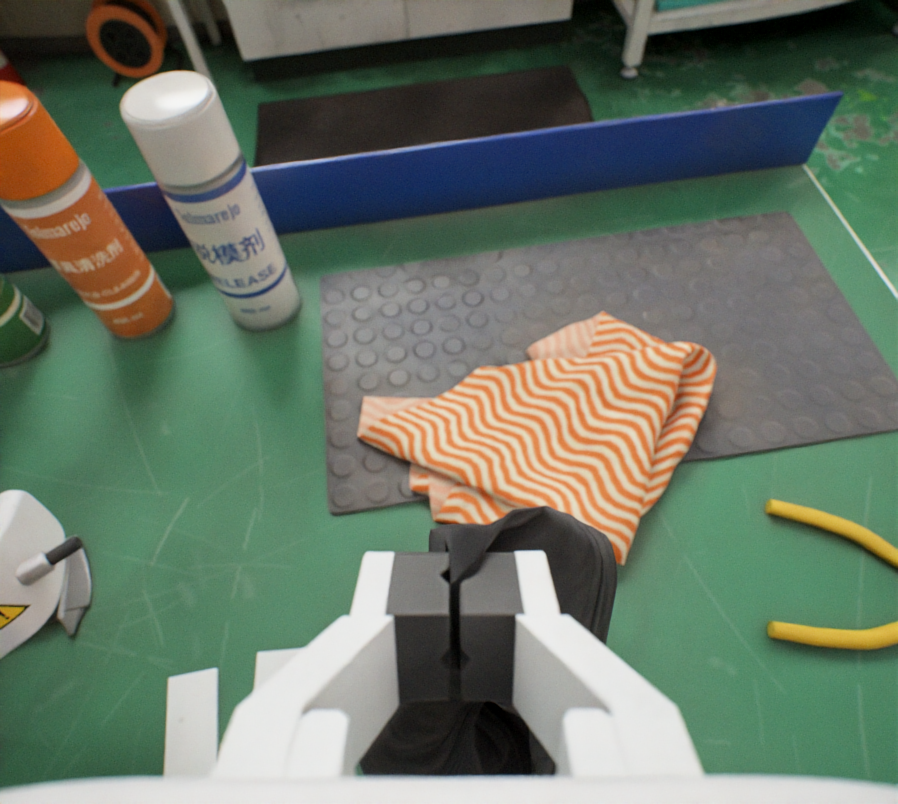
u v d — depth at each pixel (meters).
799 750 0.362
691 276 0.560
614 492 0.426
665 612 0.408
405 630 0.088
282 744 0.067
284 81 2.249
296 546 0.445
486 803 0.053
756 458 0.463
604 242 0.590
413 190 0.597
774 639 0.395
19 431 0.512
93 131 2.148
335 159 0.557
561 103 2.061
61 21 2.363
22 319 0.532
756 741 0.365
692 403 0.464
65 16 2.340
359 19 2.083
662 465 0.447
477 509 0.439
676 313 0.538
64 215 0.437
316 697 0.073
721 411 0.484
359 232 0.619
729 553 0.426
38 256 0.601
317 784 0.056
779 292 0.545
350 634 0.083
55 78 2.344
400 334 0.543
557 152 0.583
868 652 0.388
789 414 0.479
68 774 0.376
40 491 0.480
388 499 0.458
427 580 0.094
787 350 0.511
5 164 0.396
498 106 2.085
